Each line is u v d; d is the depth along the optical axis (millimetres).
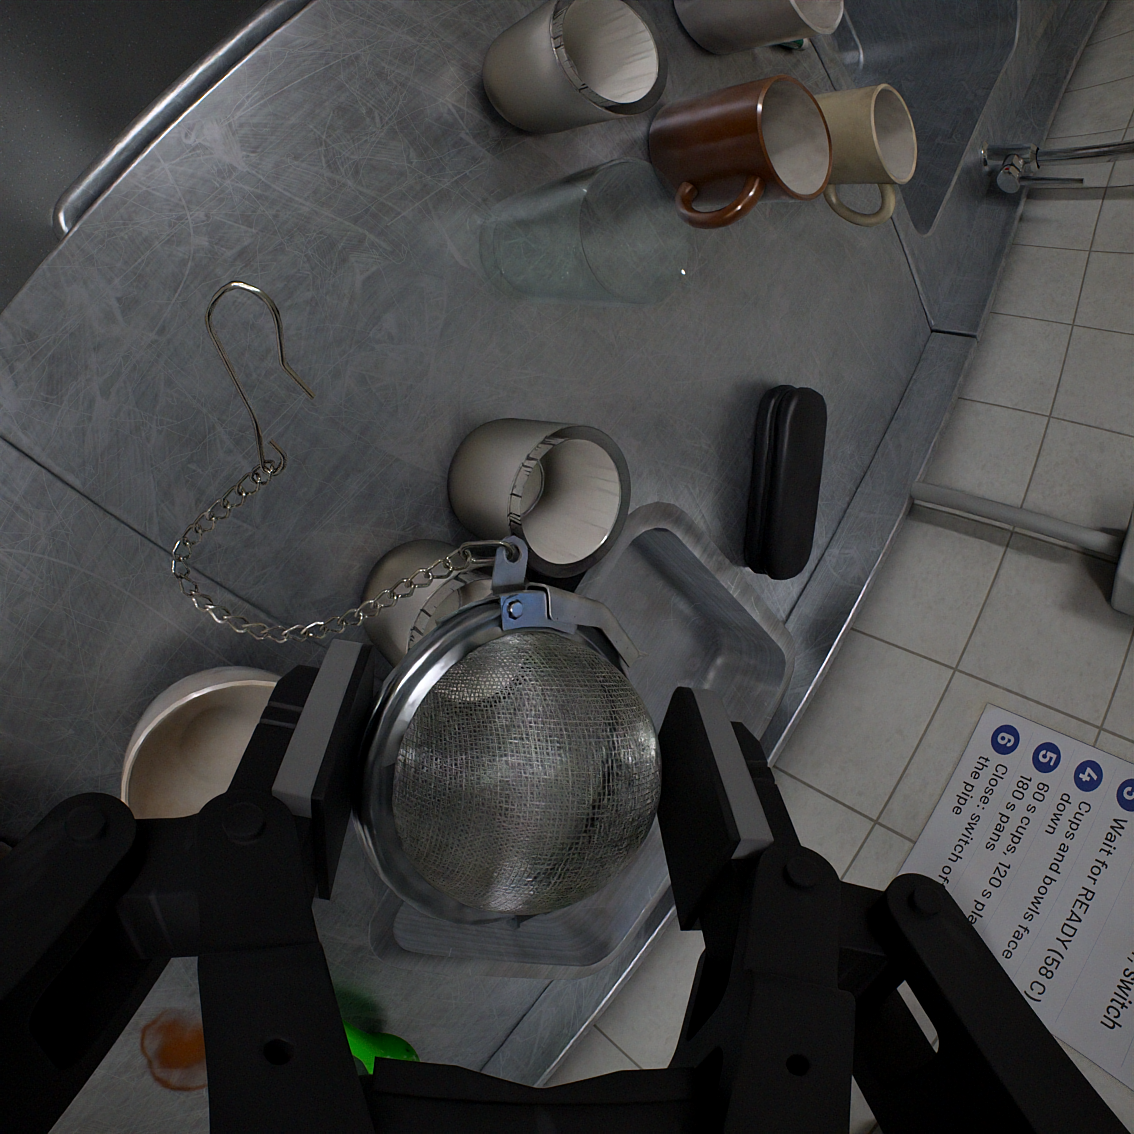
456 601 363
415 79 283
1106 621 459
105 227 220
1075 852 389
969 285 692
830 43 467
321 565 333
